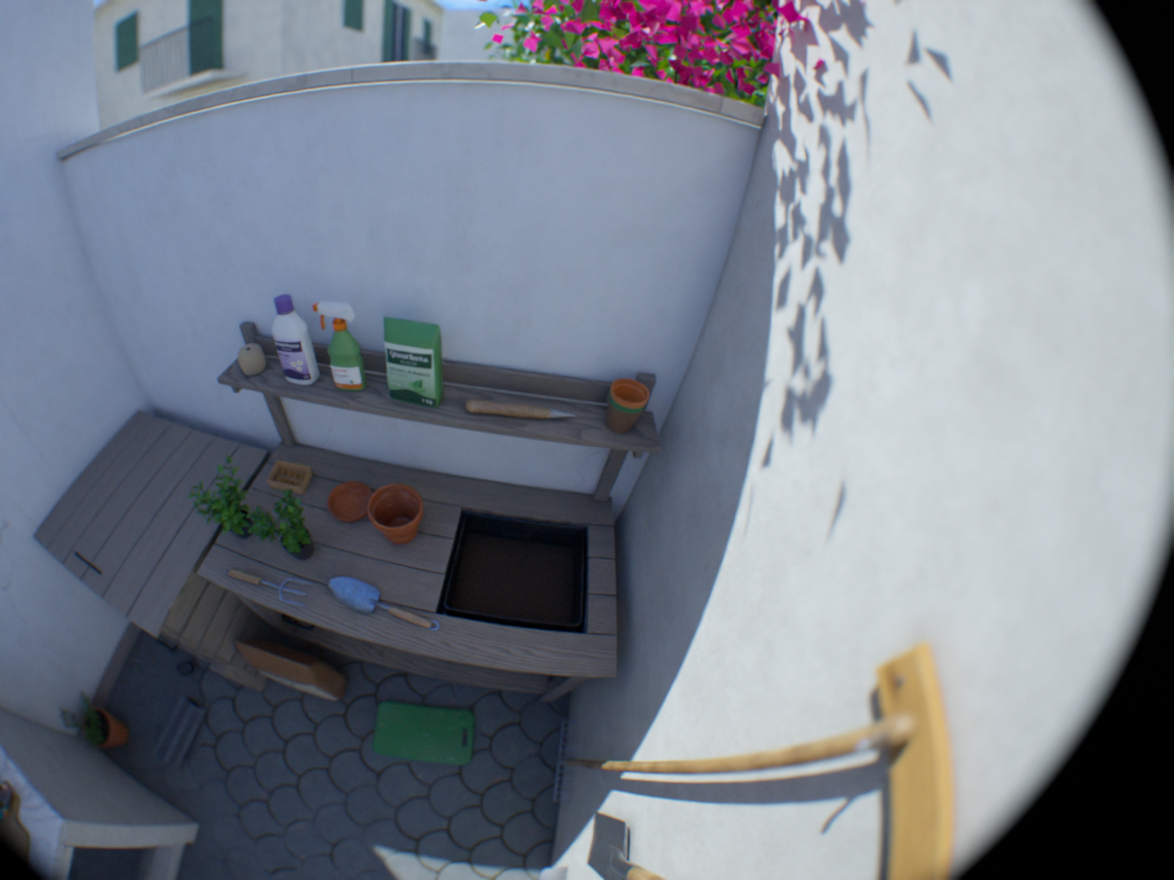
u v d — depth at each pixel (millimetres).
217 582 858
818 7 330
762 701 340
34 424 809
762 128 580
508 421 927
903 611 202
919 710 116
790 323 510
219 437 1304
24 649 516
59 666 652
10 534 631
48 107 606
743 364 649
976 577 136
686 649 600
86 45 631
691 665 559
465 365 997
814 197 445
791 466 460
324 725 1106
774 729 290
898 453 272
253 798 740
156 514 984
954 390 210
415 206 794
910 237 268
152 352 1212
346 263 894
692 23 467
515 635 864
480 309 920
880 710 166
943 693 111
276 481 1185
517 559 1169
